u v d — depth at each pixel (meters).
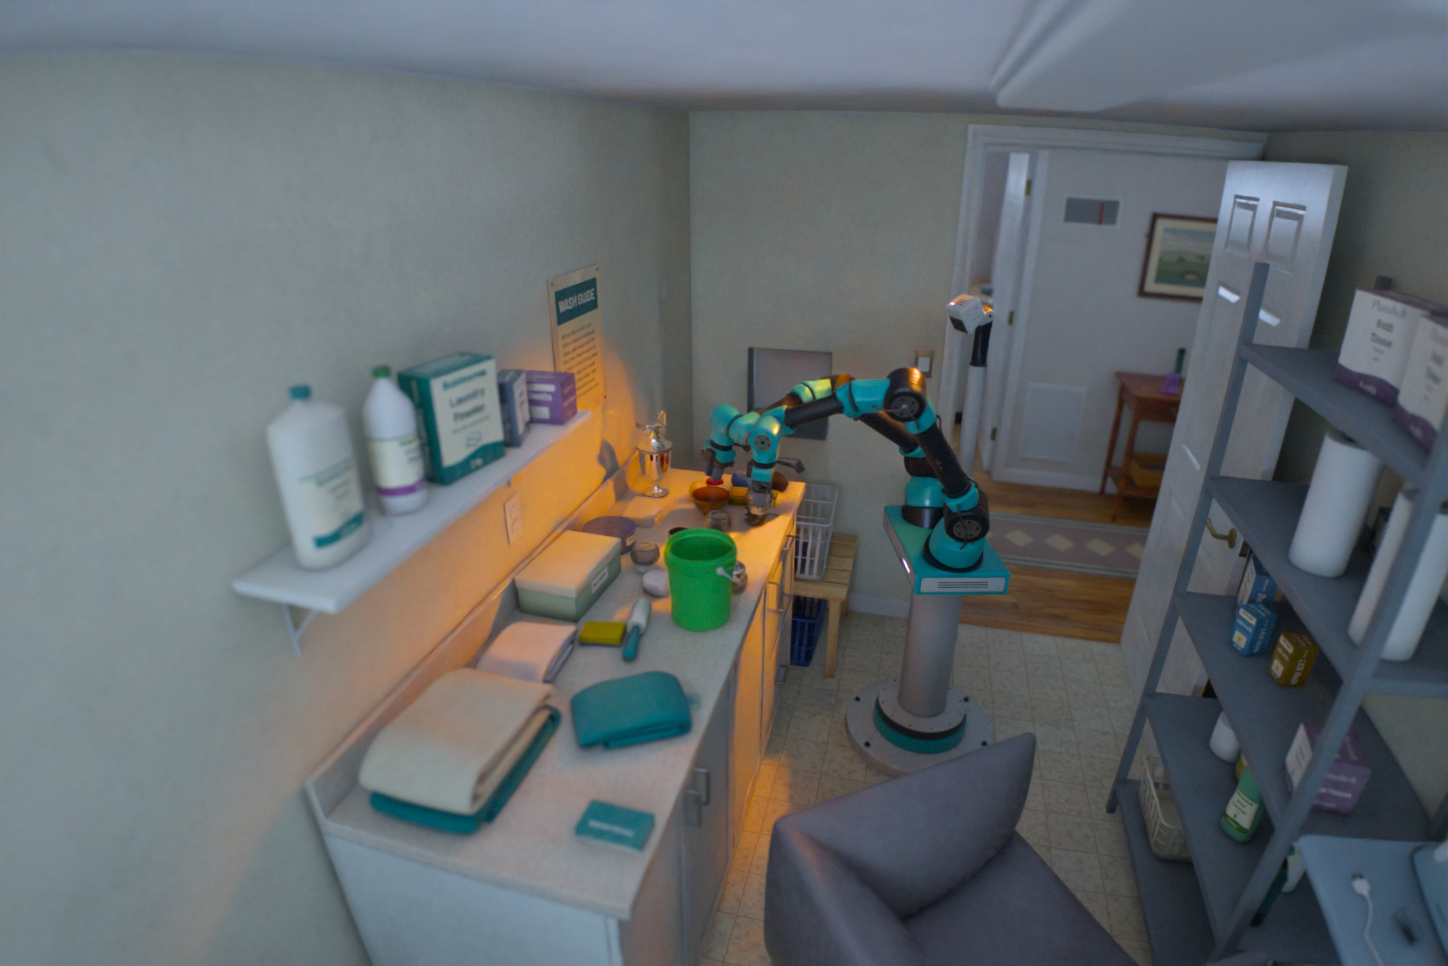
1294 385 1.488
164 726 0.975
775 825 1.532
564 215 1.990
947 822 1.584
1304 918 1.485
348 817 1.279
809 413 2.011
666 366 2.940
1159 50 0.574
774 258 3.008
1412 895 1.085
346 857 1.297
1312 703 1.623
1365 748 1.477
